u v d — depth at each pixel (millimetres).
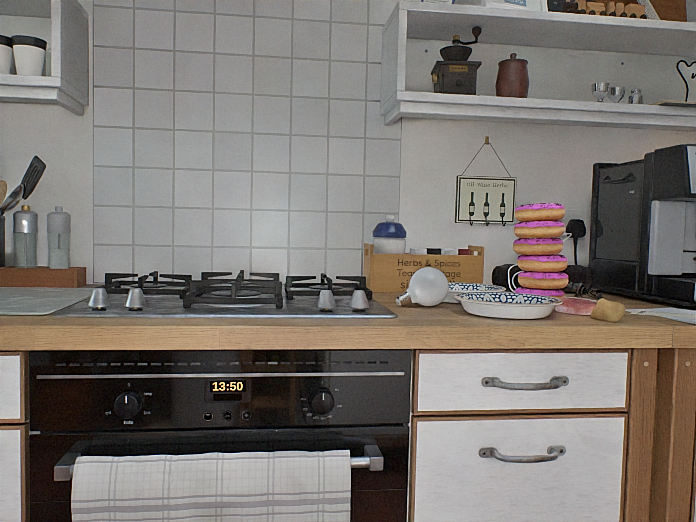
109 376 922
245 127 1542
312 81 1558
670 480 1062
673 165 1302
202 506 884
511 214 1646
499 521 1026
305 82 1555
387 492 994
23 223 1395
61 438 919
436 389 997
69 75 1344
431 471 1004
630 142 1693
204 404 945
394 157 1598
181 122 1520
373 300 1250
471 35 1549
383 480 992
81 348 903
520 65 1447
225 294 1130
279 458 909
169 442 941
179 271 1541
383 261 1478
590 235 1630
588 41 1575
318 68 1558
